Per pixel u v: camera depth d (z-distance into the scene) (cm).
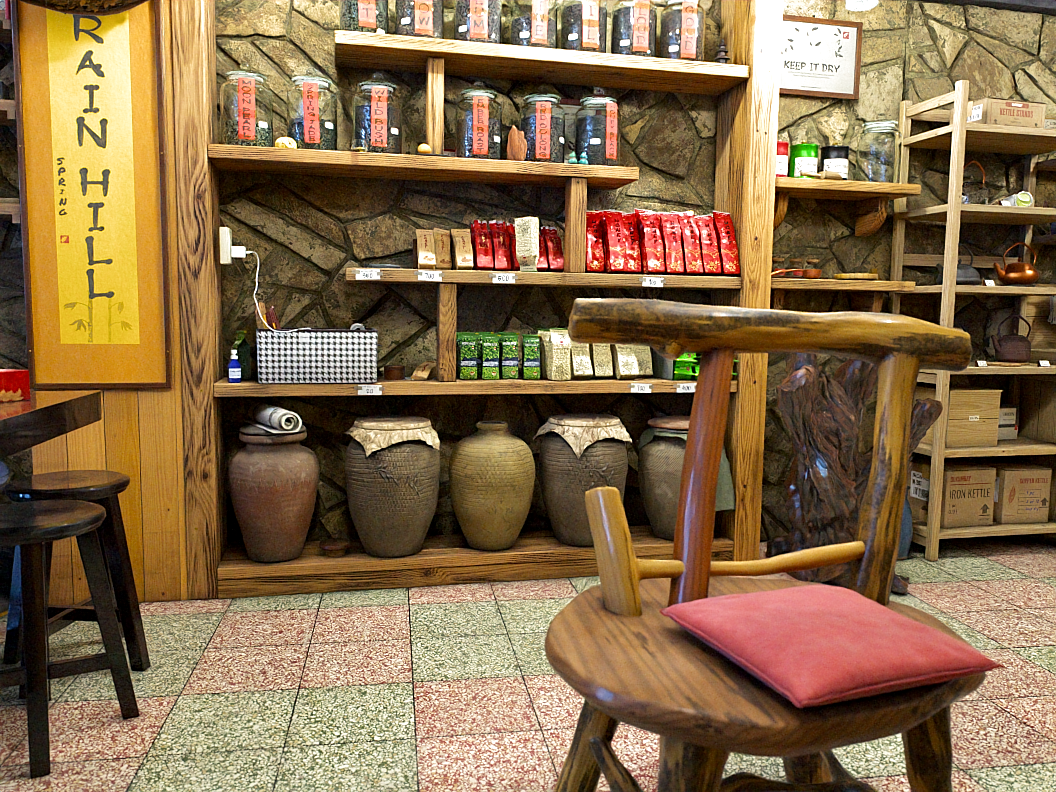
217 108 300.8
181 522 282.6
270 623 265.5
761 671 117.2
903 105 355.5
